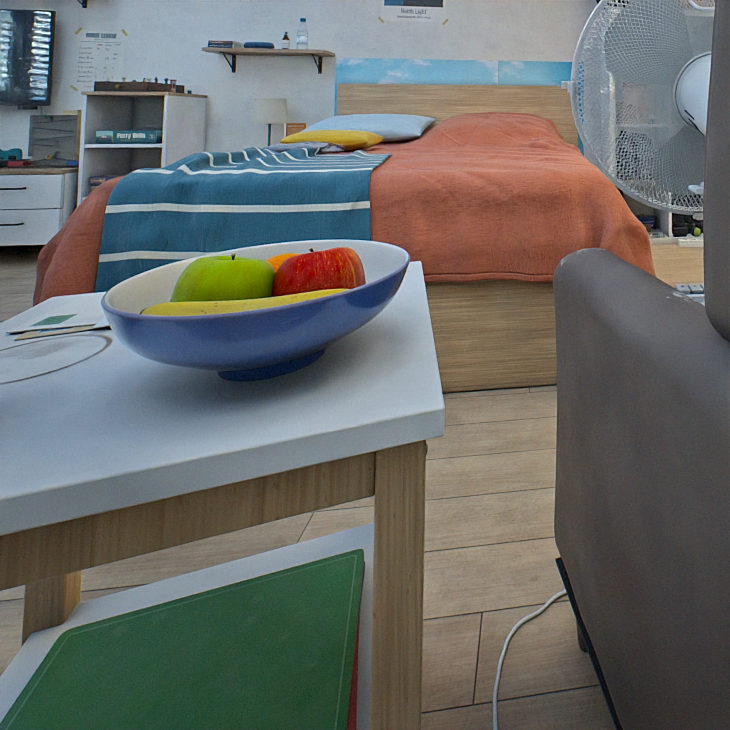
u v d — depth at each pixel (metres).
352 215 1.370
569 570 0.667
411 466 0.373
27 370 0.425
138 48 3.103
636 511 0.476
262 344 0.359
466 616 0.770
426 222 1.401
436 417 0.370
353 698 0.472
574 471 0.642
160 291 0.446
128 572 0.844
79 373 0.420
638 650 0.468
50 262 1.279
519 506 0.990
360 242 0.555
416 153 2.349
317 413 0.363
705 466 0.374
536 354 1.436
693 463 0.387
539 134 2.851
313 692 0.472
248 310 0.377
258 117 2.985
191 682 0.480
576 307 0.656
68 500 0.292
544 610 0.777
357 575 0.594
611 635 0.523
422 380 0.409
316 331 0.379
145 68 3.103
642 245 1.489
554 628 0.752
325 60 3.254
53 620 0.557
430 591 0.811
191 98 2.988
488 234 1.415
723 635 0.350
